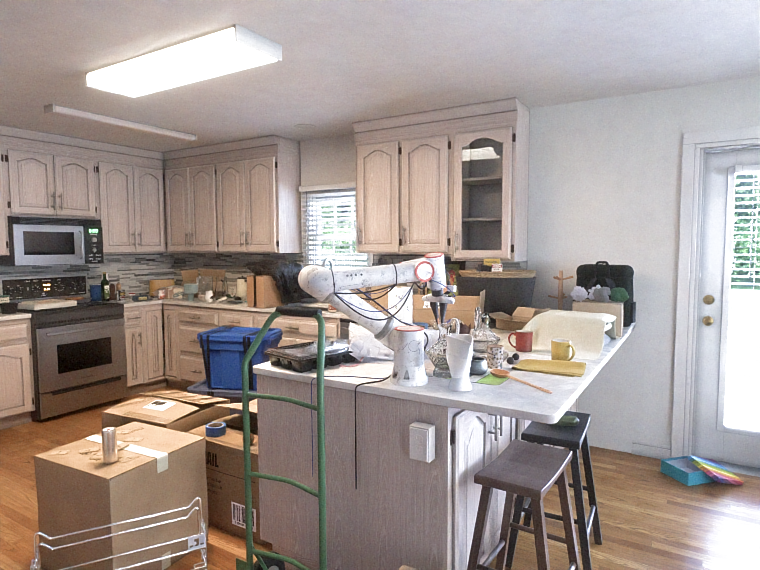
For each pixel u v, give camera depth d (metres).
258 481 2.518
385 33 2.469
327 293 1.946
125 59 2.793
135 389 5.153
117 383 4.813
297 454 2.243
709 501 2.949
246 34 2.404
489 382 2.041
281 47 2.603
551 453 2.065
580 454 3.619
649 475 3.285
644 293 3.528
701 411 3.498
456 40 2.558
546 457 2.035
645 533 2.627
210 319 4.895
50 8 2.192
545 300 3.877
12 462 3.534
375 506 2.045
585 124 3.653
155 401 3.034
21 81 3.154
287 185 4.862
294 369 2.239
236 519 2.612
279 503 2.319
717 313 3.414
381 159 4.145
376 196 4.191
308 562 2.251
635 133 3.493
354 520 2.104
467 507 1.987
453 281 4.203
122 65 2.805
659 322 3.492
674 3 2.176
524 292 3.501
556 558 2.421
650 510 2.853
